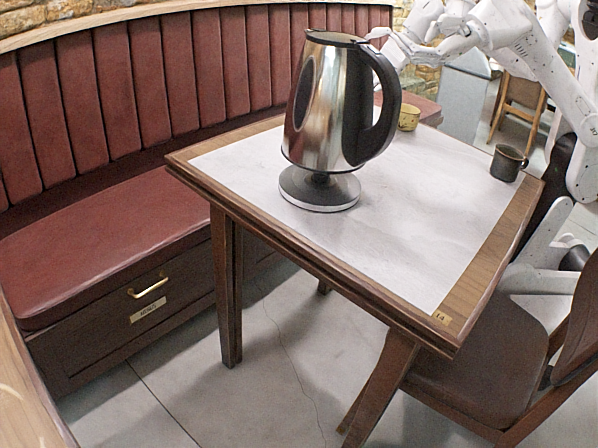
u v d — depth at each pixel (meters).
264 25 1.578
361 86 0.601
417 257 0.640
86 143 1.187
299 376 1.279
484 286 0.593
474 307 0.555
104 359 1.093
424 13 0.813
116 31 1.116
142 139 1.364
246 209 0.715
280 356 1.341
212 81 1.489
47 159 1.095
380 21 2.207
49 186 1.133
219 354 1.324
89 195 1.290
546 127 3.801
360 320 1.498
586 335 0.558
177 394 1.174
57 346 0.936
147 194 1.243
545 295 1.105
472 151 1.017
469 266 0.632
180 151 0.877
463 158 0.972
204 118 1.530
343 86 0.599
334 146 0.645
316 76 0.600
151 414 1.099
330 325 1.471
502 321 0.902
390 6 2.229
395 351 0.688
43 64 0.977
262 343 1.381
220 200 0.778
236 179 0.791
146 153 1.409
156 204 1.204
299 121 0.648
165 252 1.080
